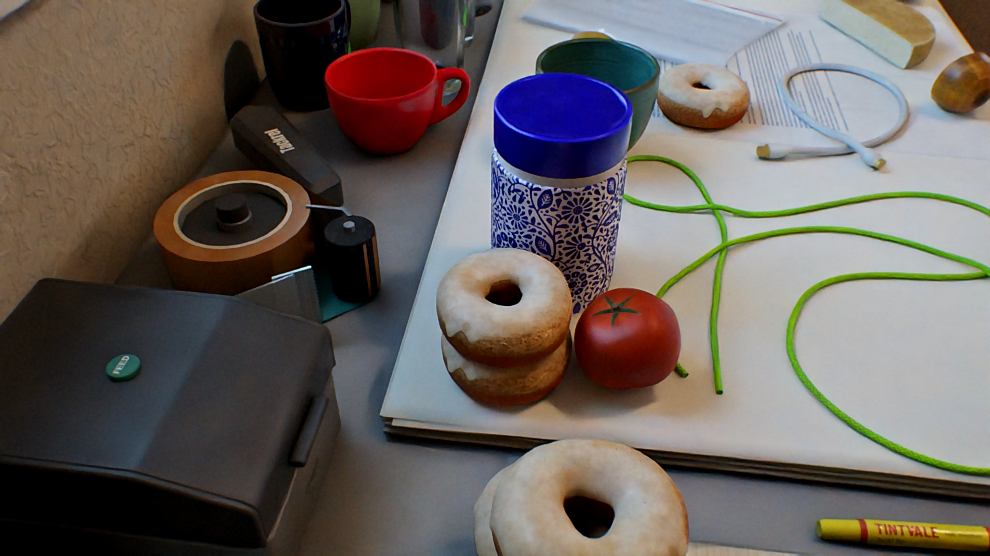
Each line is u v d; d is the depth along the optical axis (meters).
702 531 0.444
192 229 0.570
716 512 0.453
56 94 0.531
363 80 0.753
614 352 0.464
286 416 0.395
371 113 0.678
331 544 0.436
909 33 0.830
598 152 0.467
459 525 0.446
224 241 0.560
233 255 0.536
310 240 0.577
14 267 0.506
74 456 0.357
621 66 0.695
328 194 0.622
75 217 0.563
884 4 0.884
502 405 0.491
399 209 0.667
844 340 0.535
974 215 0.642
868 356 0.524
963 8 2.838
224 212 0.559
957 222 0.634
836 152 0.702
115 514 0.371
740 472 0.471
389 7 0.976
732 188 0.667
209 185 0.597
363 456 0.480
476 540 0.378
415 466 0.475
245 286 0.549
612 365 0.466
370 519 0.448
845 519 0.451
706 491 0.464
